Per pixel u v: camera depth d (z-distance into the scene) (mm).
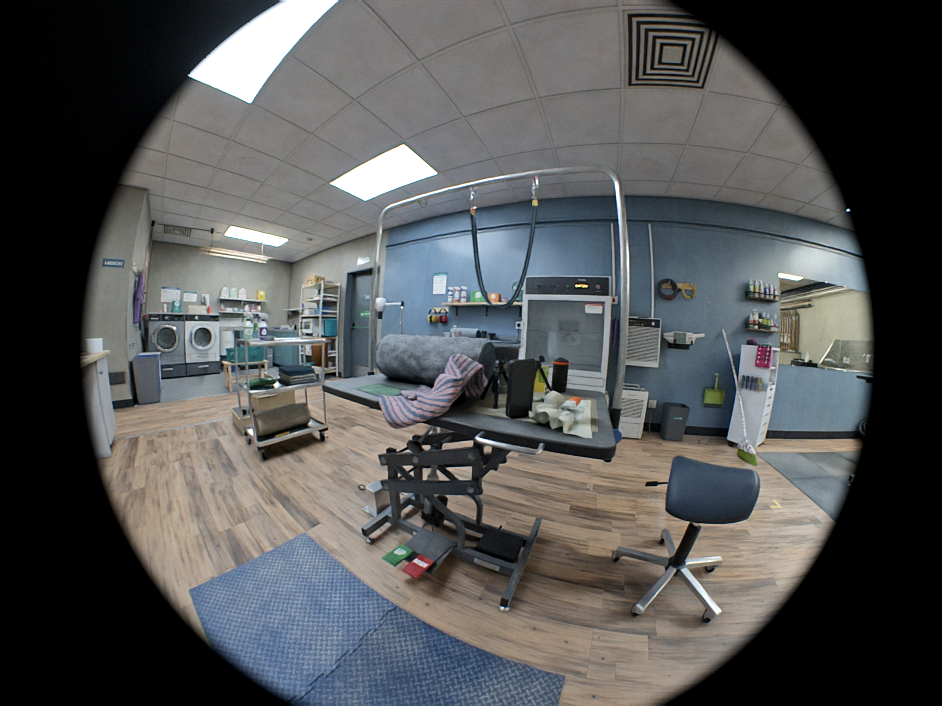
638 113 1168
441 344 912
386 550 889
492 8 600
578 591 689
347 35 673
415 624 546
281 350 4685
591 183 2262
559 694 299
